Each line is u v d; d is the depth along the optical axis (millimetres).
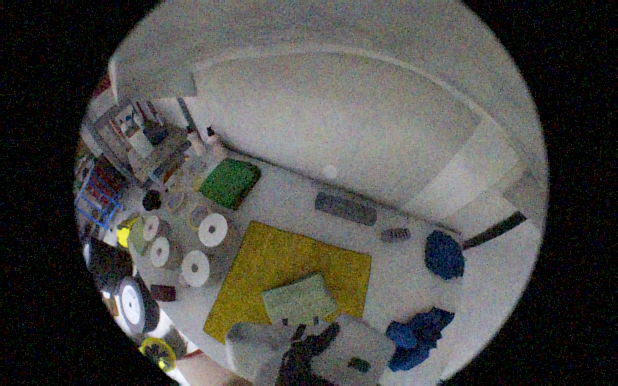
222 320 198
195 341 130
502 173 141
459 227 359
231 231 328
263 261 321
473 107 121
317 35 102
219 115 426
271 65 234
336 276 311
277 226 391
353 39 96
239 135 480
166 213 352
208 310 207
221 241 284
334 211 394
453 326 150
